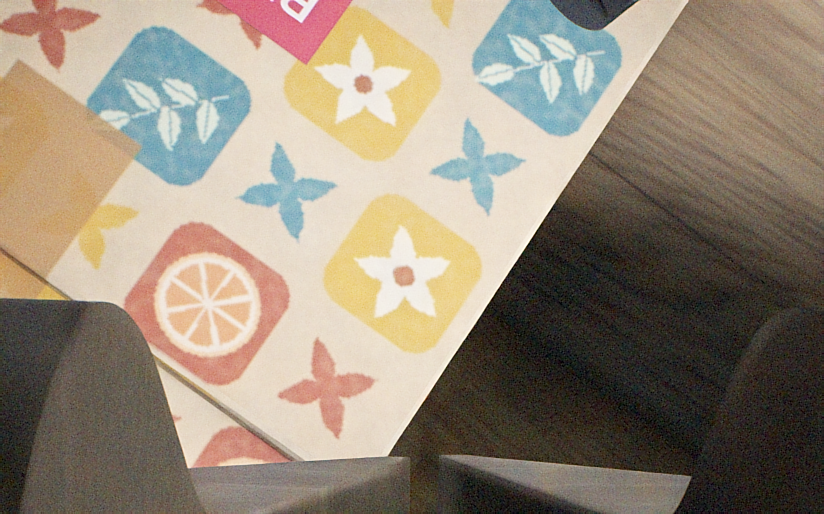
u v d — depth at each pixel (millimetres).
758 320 1071
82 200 668
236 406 670
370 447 678
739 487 51
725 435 52
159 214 674
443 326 690
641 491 81
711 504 54
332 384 678
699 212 1007
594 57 719
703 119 931
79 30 677
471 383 1252
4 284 659
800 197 942
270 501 73
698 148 956
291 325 678
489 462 105
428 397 1244
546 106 712
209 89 684
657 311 1130
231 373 671
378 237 690
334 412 677
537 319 1234
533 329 1250
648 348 1179
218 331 672
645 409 1259
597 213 1070
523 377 1261
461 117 704
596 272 1132
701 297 1085
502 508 90
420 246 693
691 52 889
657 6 728
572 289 1168
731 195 976
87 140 672
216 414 672
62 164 669
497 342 1260
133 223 671
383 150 695
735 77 887
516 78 711
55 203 666
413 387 684
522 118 709
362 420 678
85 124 673
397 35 703
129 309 666
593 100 716
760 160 934
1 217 661
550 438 1260
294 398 674
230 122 684
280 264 680
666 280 1091
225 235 678
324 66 695
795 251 987
